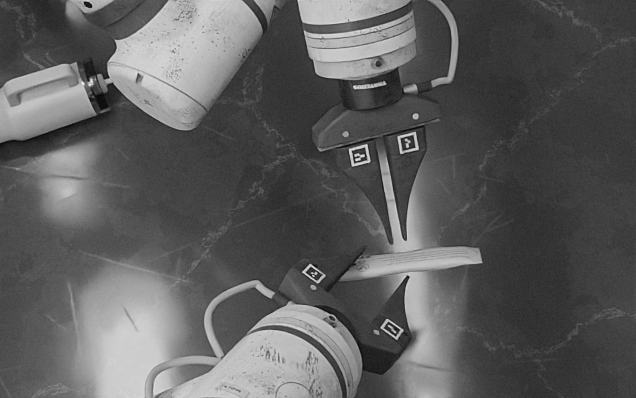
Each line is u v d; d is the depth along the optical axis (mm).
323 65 830
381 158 1275
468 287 1222
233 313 1215
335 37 803
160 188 1265
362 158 877
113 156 1279
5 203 1261
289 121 1292
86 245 1243
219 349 745
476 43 1324
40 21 1339
